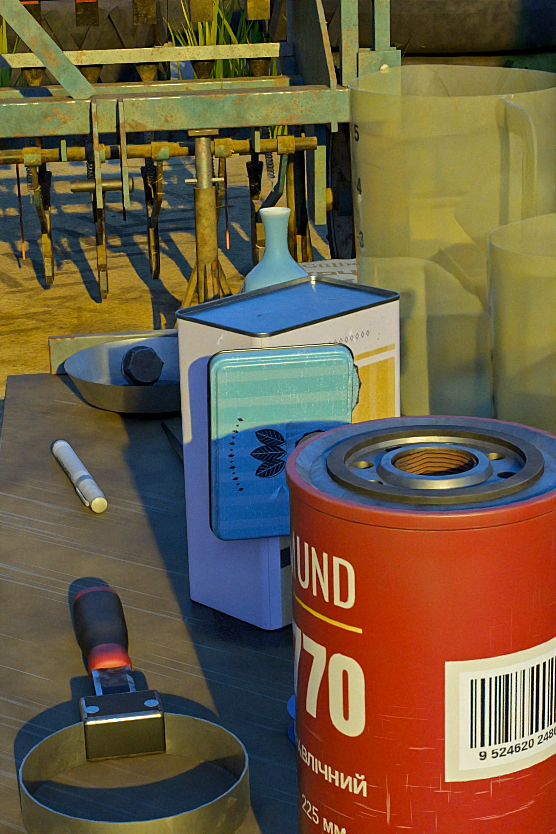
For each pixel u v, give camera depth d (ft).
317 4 14.116
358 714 2.367
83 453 4.758
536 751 2.390
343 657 2.357
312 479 2.409
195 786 3.086
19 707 3.383
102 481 4.549
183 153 14.107
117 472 4.609
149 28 27.983
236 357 3.348
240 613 3.709
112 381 5.255
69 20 26.991
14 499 4.443
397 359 3.755
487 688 2.323
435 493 2.301
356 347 3.658
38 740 3.258
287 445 3.452
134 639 3.654
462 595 2.277
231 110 13.569
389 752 2.361
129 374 5.103
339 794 2.429
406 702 2.330
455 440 2.539
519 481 2.335
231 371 3.348
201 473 3.692
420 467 2.487
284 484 3.498
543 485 2.352
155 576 3.960
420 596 2.280
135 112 13.494
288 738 3.239
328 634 2.368
